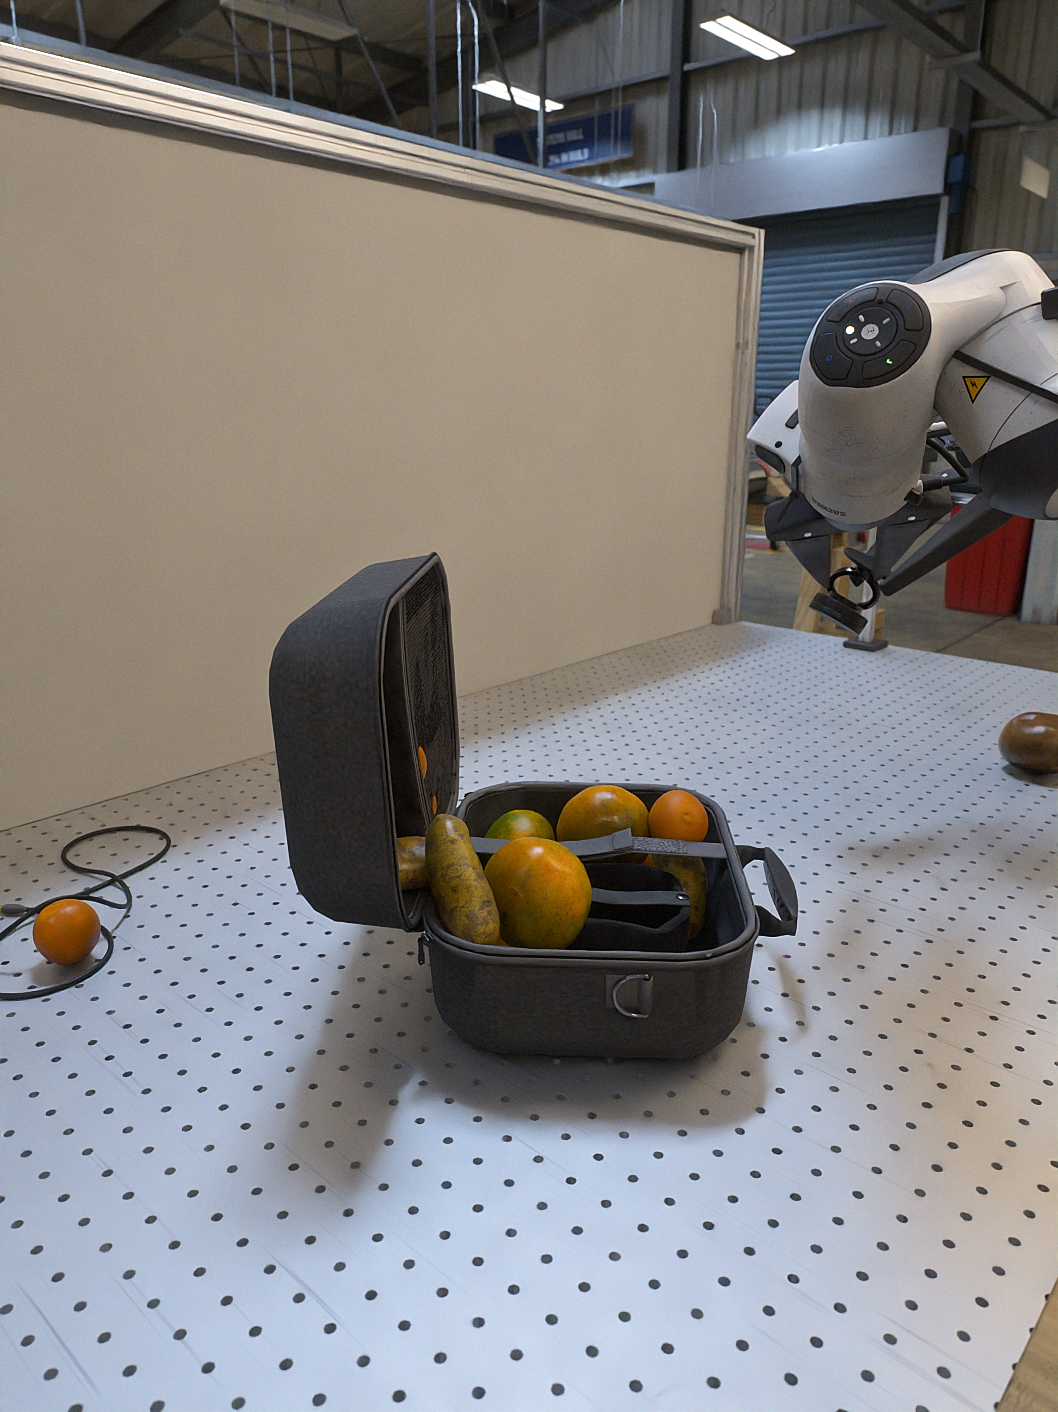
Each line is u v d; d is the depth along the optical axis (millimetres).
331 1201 553
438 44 12826
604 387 1601
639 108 11305
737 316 1844
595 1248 523
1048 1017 719
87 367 999
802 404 655
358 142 1151
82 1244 525
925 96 9388
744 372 1858
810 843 1002
